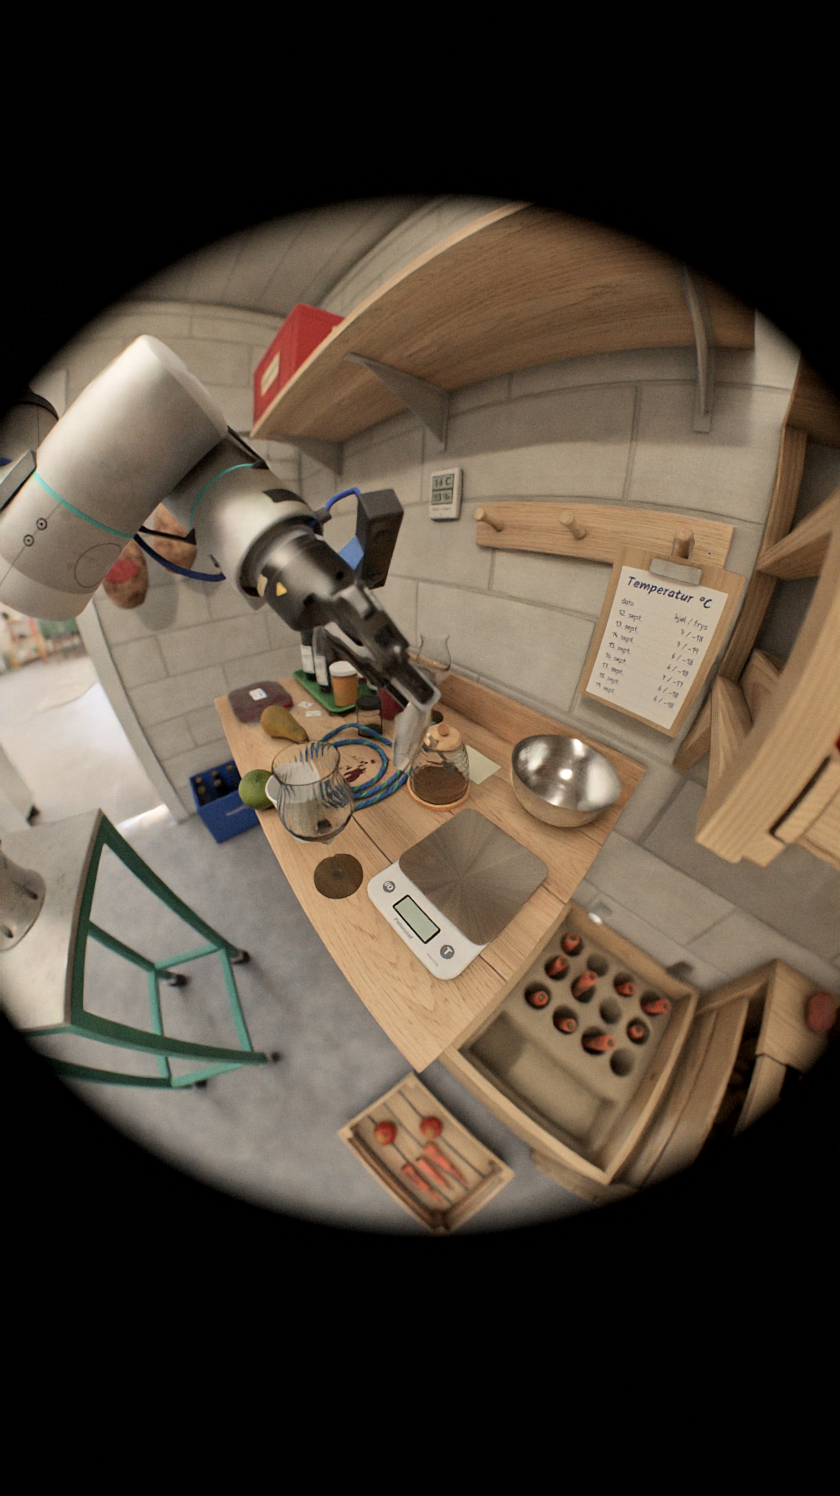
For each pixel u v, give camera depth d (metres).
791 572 0.177
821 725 0.076
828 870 0.243
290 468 1.047
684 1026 0.386
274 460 0.987
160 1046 0.250
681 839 0.453
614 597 0.390
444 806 0.500
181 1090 0.413
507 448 0.462
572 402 0.345
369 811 0.493
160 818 1.318
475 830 0.444
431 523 0.670
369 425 0.674
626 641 0.398
